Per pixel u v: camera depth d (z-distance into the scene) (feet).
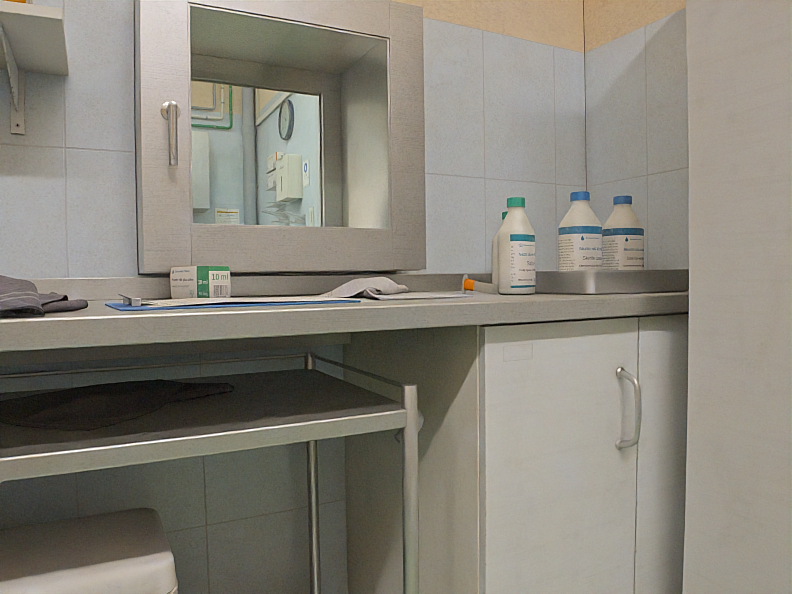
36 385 3.677
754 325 2.904
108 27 3.800
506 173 5.291
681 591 3.708
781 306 2.780
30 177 3.628
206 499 4.179
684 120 4.736
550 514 3.173
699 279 3.174
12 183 3.584
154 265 3.526
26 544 2.918
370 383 4.169
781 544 2.795
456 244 5.071
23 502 3.656
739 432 2.987
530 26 5.379
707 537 3.159
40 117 3.641
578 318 3.099
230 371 4.234
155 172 3.512
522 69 5.343
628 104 5.237
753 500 2.923
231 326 2.278
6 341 1.937
